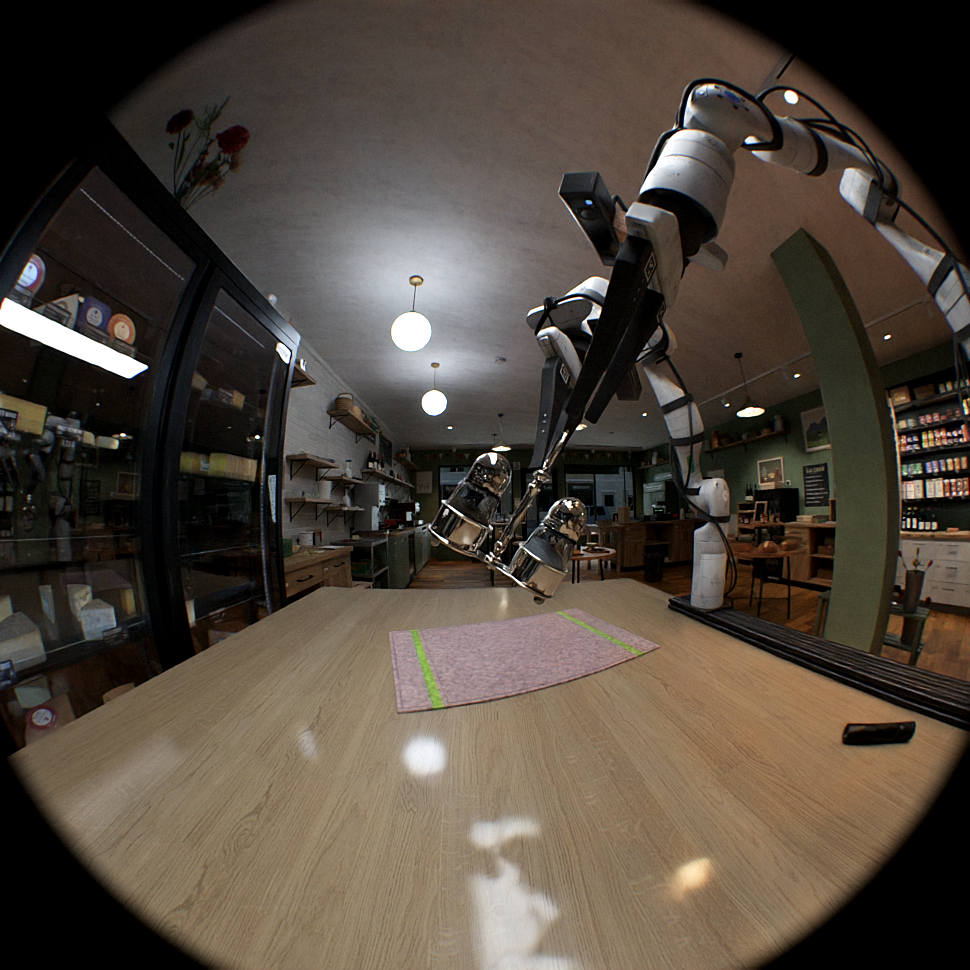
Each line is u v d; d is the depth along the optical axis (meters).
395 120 0.583
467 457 8.063
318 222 1.111
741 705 0.285
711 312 1.836
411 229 1.314
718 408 4.104
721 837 0.102
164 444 0.499
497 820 0.191
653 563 4.332
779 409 3.389
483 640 0.662
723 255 0.173
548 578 0.269
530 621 0.778
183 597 0.542
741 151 0.422
